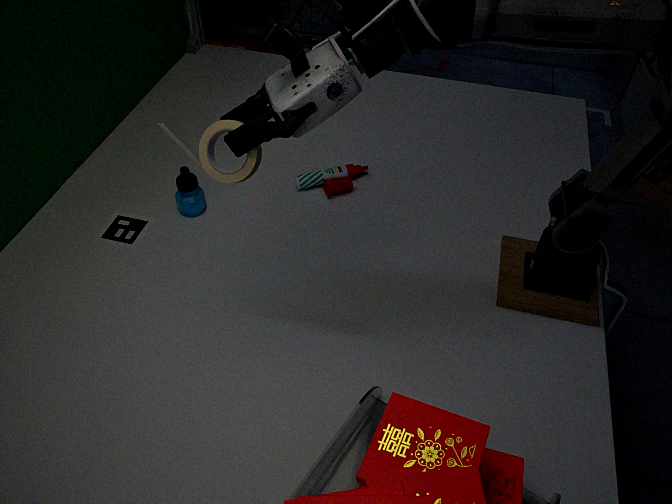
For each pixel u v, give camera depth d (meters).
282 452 0.714
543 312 0.864
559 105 1.287
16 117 0.919
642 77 2.574
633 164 0.712
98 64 1.097
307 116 0.662
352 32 0.666
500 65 3.104
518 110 1.269
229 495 0.676
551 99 1.304
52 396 0.761
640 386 1.739
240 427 0.736
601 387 0.787
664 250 2.146
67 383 0.775
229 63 1.389
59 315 0.853
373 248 0.963
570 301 0.874
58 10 0.964
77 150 1.086
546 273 0.868
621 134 2.670
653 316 1.927
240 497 0.675
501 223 1.013
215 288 0.896
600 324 0.862
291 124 0.648
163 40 1.310
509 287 0.891
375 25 0.604
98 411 0.747
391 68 3.057
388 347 0.826
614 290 0.876
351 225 1.001
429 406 0.604
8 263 0.923
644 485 1.529
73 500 0.668
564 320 0.866
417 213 1.026
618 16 0.592
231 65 1.382
